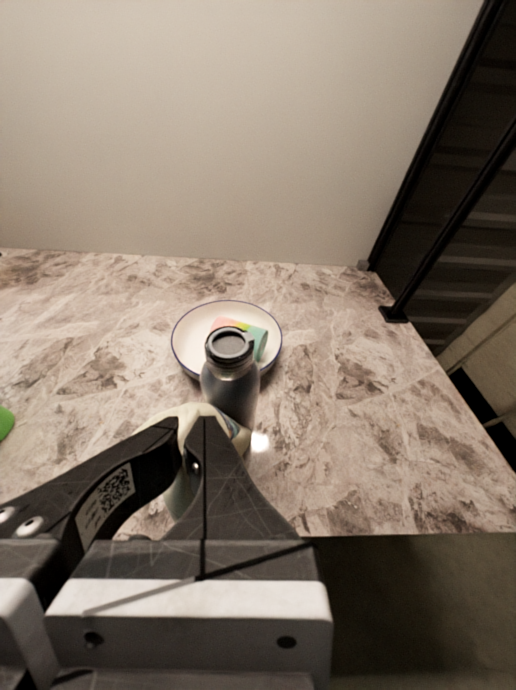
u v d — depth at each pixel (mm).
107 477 73
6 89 466
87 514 65
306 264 766
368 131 523
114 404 388
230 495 62
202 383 225
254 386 226
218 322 424
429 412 418
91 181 585
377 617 726
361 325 572
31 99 477
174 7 398
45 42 423
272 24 413
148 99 480
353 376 462
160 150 542
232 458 77
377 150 549
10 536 52
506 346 1001
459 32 423
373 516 306
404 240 822
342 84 469
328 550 827
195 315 503
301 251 735
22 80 457
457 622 730
